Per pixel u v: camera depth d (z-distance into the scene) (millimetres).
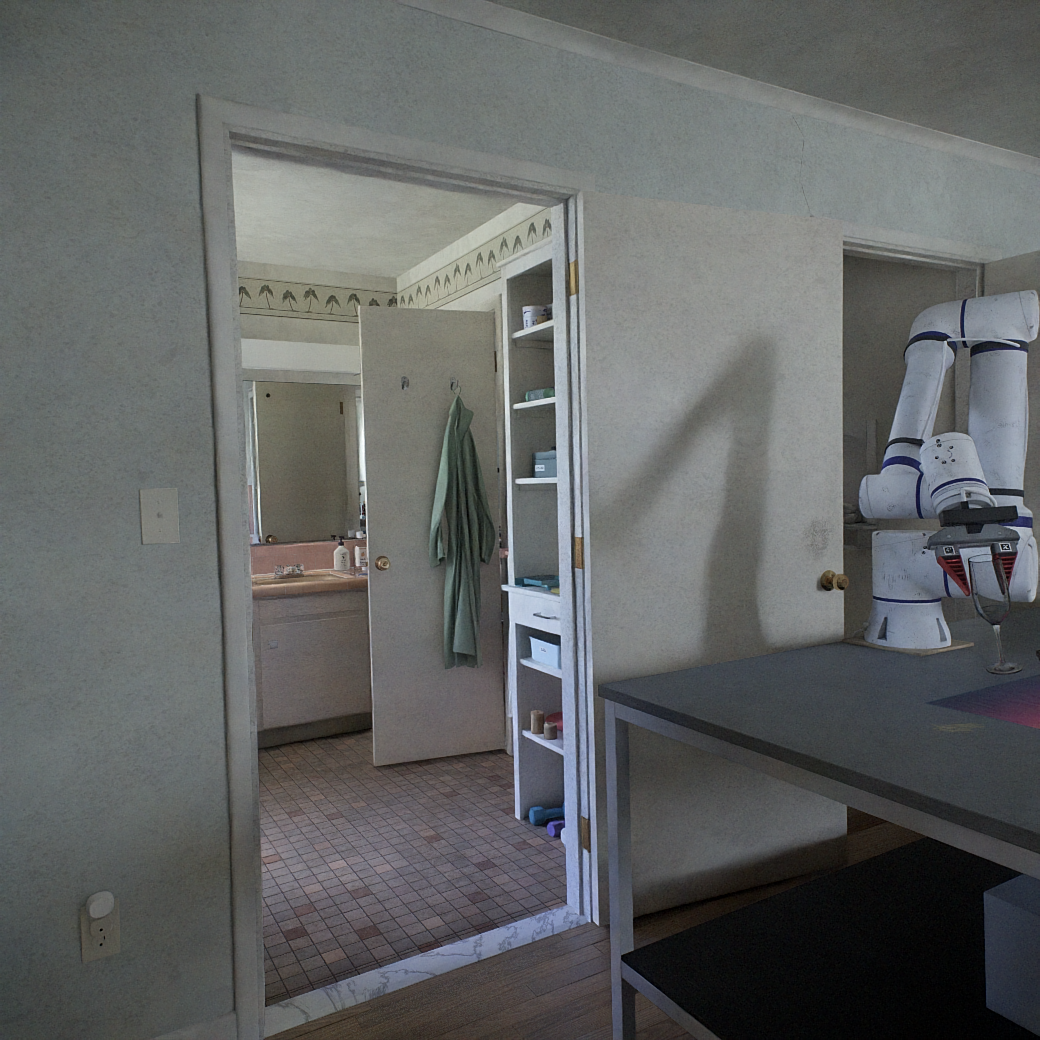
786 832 2562
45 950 1697
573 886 2410
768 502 2495
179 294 1779
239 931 1866
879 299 3686
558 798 3173
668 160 2420
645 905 2375
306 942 2306
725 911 2410
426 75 2043
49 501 1672
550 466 2911
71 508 1691
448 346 3697
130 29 1723
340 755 3864
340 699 4124
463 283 4025
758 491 2479
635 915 2363
